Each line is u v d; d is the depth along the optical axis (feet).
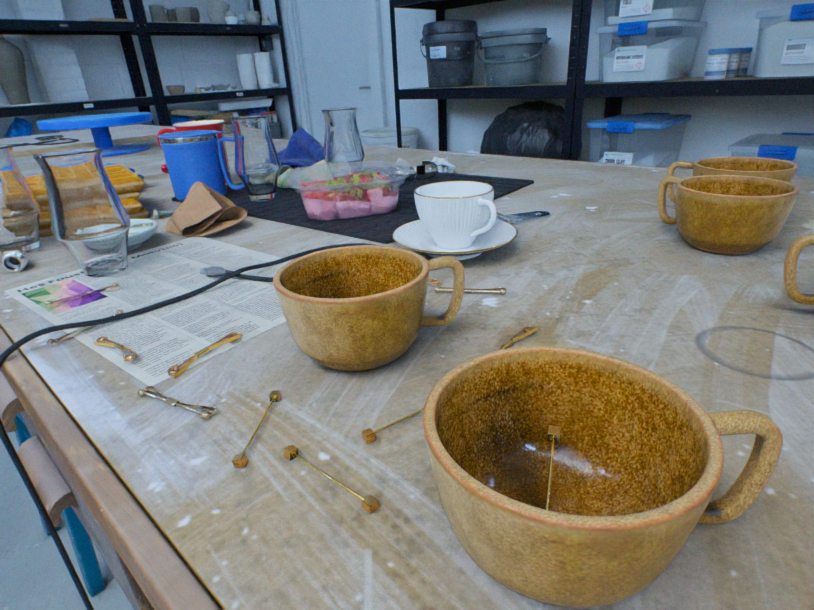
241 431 0.912
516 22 8.718
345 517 0.722
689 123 7.465
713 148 7.366
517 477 0.738
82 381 1.099
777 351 1.060
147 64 10.764
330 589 0.622
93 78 11.381
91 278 1.695
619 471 0.701
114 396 1.038
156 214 2.390
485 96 7.982
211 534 0.708
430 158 3.635
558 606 0.587
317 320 0.954
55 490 2.068
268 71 13.135
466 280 1.506
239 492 0.777
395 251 1.176
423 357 1.114
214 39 13.056
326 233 2.036
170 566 0.665
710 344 1.100
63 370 1.146
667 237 1.766
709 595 0.590
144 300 1.495
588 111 8.402
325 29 12.158
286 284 1.093
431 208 1.593
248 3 13.452
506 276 1.518
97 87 11.480
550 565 0.488
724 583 0.602
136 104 10.812
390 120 11.471
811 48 5.281
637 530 0.448
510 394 0.745
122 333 1.301
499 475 0.735
